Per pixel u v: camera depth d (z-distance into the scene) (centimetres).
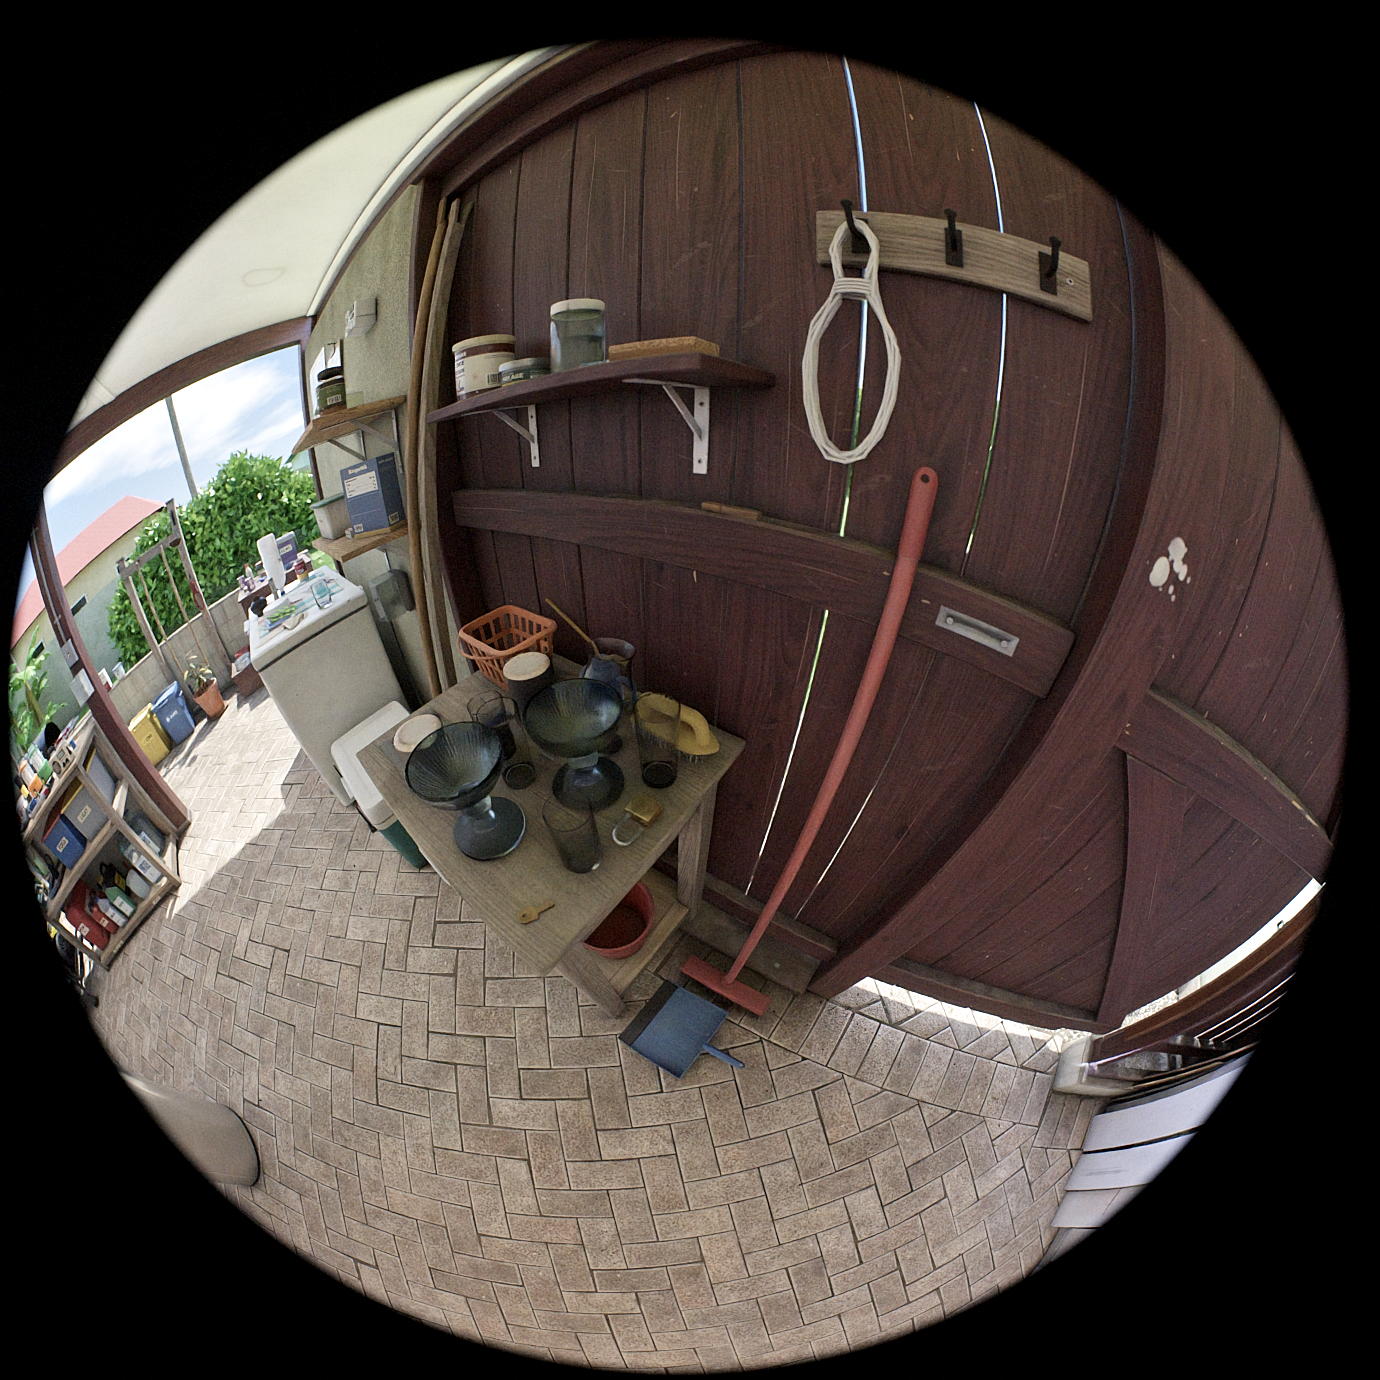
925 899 54.9
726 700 71.0
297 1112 39.8
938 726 49.5
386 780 61.3
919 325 24.5
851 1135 61.8
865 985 99.6
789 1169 55.7
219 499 359.1
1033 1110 47.4
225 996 58.4
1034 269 11.4
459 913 116.5
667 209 25.8
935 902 53.8
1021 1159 34.2
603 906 48.0
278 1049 55.0
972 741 47.0
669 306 36.7
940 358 25.7
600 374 31.9
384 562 118.2
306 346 84.5
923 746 52.4
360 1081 60.4
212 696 175.7
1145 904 31.9
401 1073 68.1
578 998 99.0
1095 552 25.9
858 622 49.5
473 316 51.3
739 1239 37.8
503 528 75.2
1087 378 16.3
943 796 54.1
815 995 99.4
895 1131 59.5
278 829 127.3
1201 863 24.2
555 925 45.3
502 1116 65.5
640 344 32.3
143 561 98.7
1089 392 17.1
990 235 11.4
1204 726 19.8
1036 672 34.2
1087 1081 39.9
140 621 111.0
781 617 56.1
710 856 104.1
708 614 63.3
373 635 130.6
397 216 28.4
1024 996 64.0
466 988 95.9
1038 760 34.0
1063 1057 57.2
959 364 24.9
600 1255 31.9
